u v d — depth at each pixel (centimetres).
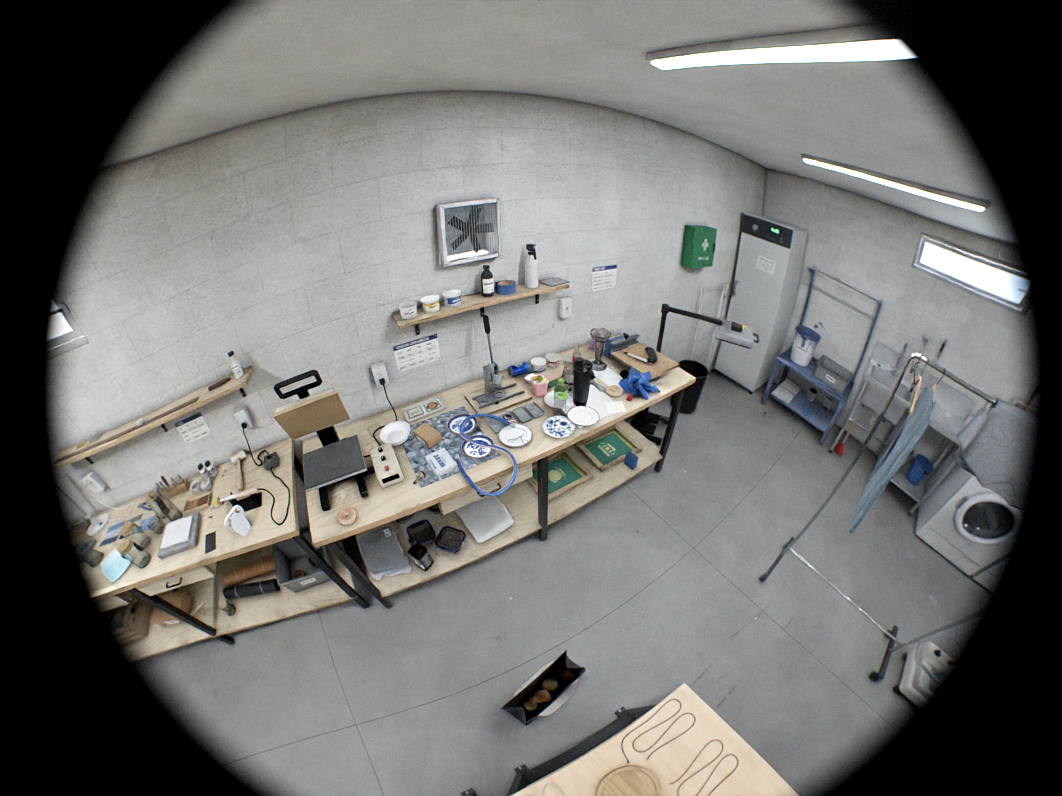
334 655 123.2
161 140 45.5
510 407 179.4
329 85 66.1
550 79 101.9
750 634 134.9
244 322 109.6
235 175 76.5
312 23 31.3
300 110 78.5
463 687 122.6
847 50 26.6
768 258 259.8
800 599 144.2
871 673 85.1
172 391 93.4
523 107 130.6
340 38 40.5
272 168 85.7
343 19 33.6
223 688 81.5
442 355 181.3
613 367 211.4
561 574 185.1
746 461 253.7
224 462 125.5
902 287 176.1
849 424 267.2
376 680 117.0
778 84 58.9
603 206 187.8
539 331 209.7
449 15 42.6
